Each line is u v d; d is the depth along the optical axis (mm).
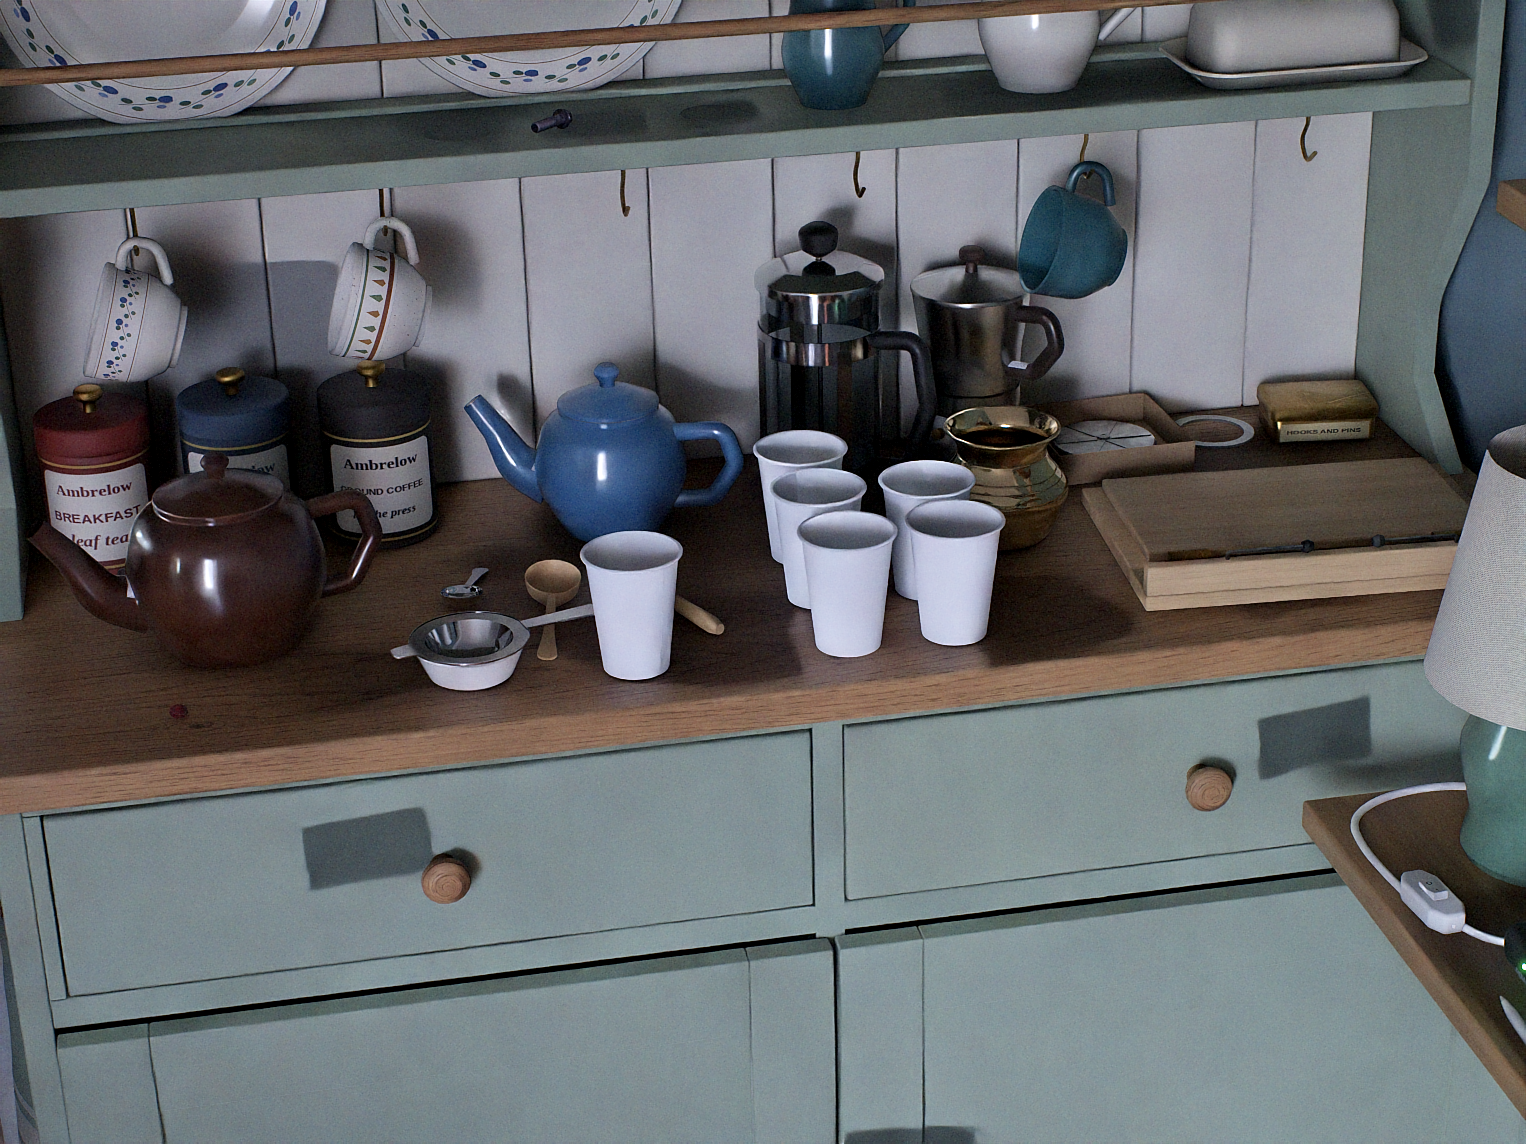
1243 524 2103
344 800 1905
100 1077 1932
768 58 2171
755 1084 2043
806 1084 2051
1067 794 2017
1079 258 2101
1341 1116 2173
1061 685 1954
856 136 2026
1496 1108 2190
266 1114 1980
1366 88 2089
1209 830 2054
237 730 1880
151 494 2114
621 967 1995
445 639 1957
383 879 1935
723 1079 2045
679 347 2253
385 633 2011
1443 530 2085
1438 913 1799
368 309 2009
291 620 1954
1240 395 2371
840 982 2022
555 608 2043
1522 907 1830
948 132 2039
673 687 1924
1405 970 2128
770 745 1953
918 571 1957
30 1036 1933
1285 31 2079
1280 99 2079
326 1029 1952
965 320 2162
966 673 1936
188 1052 1938
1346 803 1959
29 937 1902
